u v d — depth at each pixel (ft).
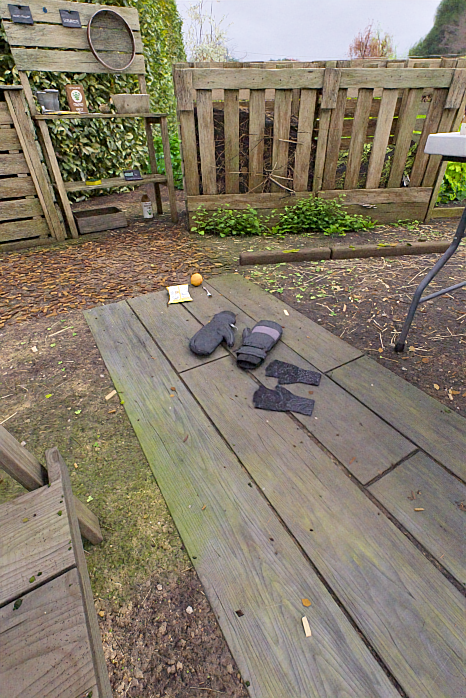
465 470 2.908
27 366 4.244
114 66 8.334
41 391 3.856
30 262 7.395
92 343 4.691
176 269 6.873
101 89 11.777
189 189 8.361
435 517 2.579
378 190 8.717
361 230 8.864
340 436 3.239
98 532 2.443
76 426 3.398
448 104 7.676
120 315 5.309
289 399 3.640
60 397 3.760
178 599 2.177
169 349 4.506
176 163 15.033
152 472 2.964
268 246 7.921
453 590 2.185
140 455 3.122
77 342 4.698
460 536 2.460
